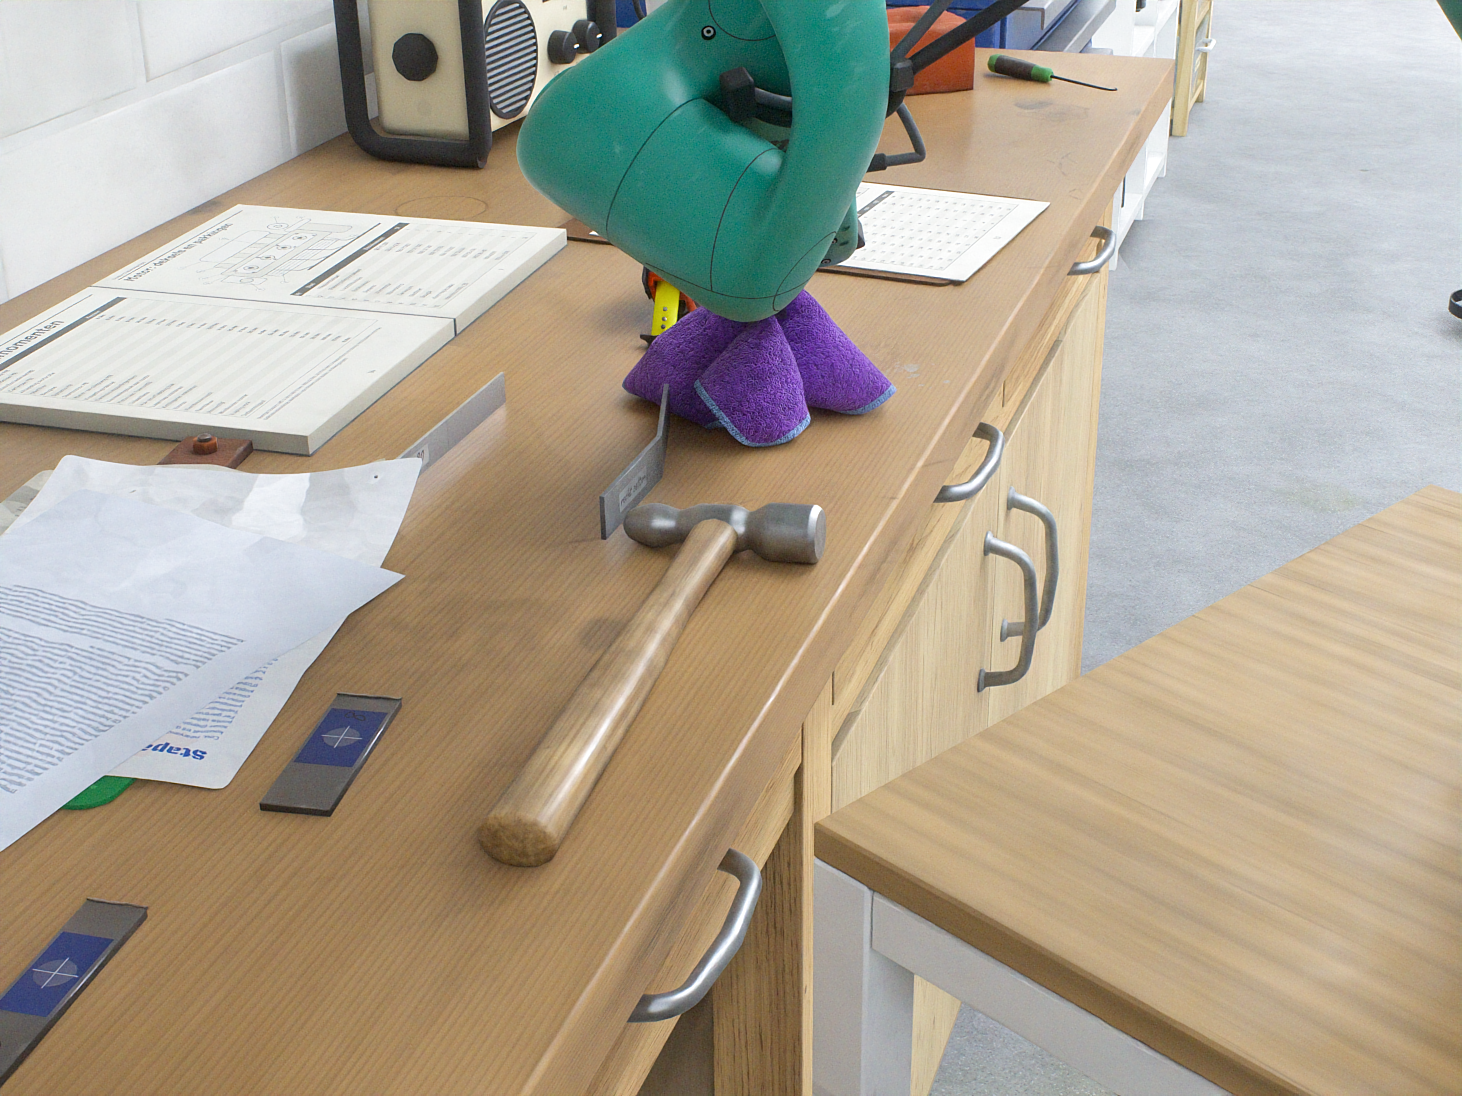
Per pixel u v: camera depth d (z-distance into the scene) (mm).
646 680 894
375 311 1360
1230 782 791
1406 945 696
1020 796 783
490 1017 713
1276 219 4685
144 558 1037
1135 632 2878
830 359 1195
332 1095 677
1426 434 3519
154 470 1126
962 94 1956
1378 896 722
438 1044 700
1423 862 740
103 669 931
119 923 759
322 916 768
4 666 935
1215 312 4107
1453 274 4308
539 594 1008
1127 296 4203
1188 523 3204
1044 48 2390
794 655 948
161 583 1010
